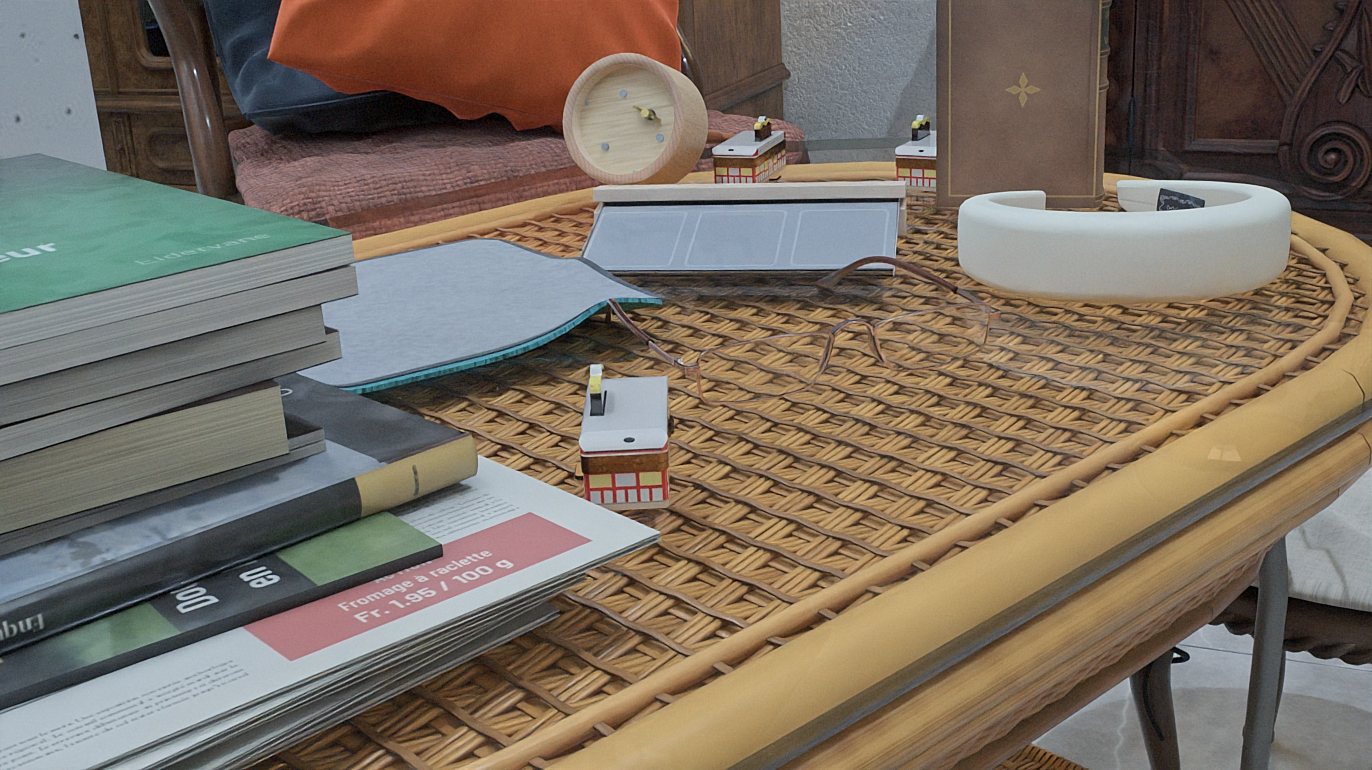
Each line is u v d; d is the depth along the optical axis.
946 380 0.672
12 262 0.451
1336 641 0.911
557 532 0.466
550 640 0.466
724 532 0.536
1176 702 1.336
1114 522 0.525
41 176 0.583
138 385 0.431
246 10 1.607
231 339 0.446
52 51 2.209
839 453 0.601
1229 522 0.573
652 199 0.857
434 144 1.521
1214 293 0.702
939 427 0.625
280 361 0.465
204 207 0.511
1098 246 0.696
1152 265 0.693
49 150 2.243
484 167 1.428
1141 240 0.691
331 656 0.400
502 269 0.814
